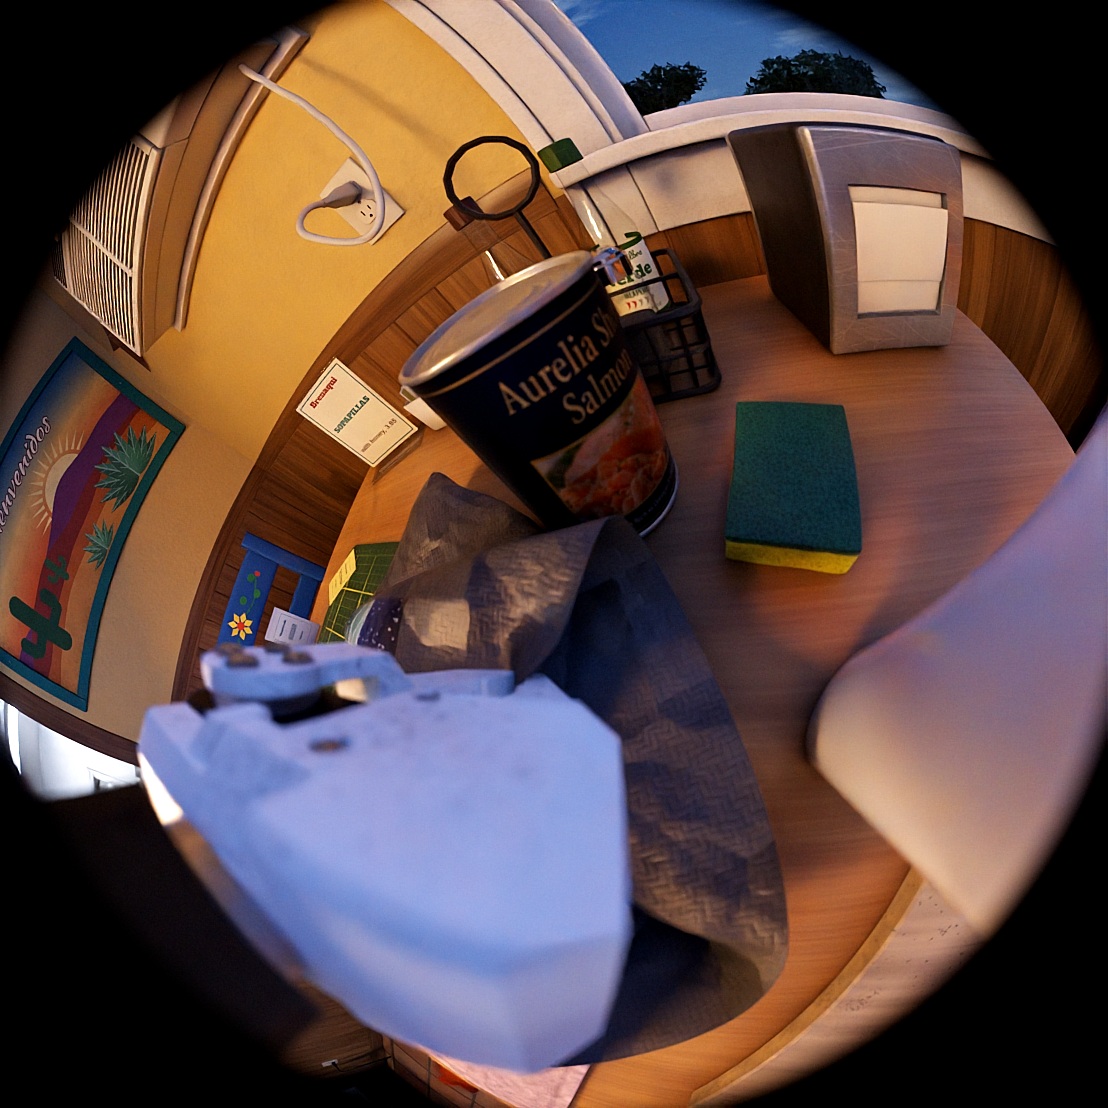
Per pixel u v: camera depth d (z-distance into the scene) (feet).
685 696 0.315
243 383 1.543
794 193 0.240
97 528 0.965
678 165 0.498
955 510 0.245
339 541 1.305
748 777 0.220
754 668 0.360
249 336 1.184
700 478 0.526
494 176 0.631
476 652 0.377
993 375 0.192
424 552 0.689
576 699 0.357
